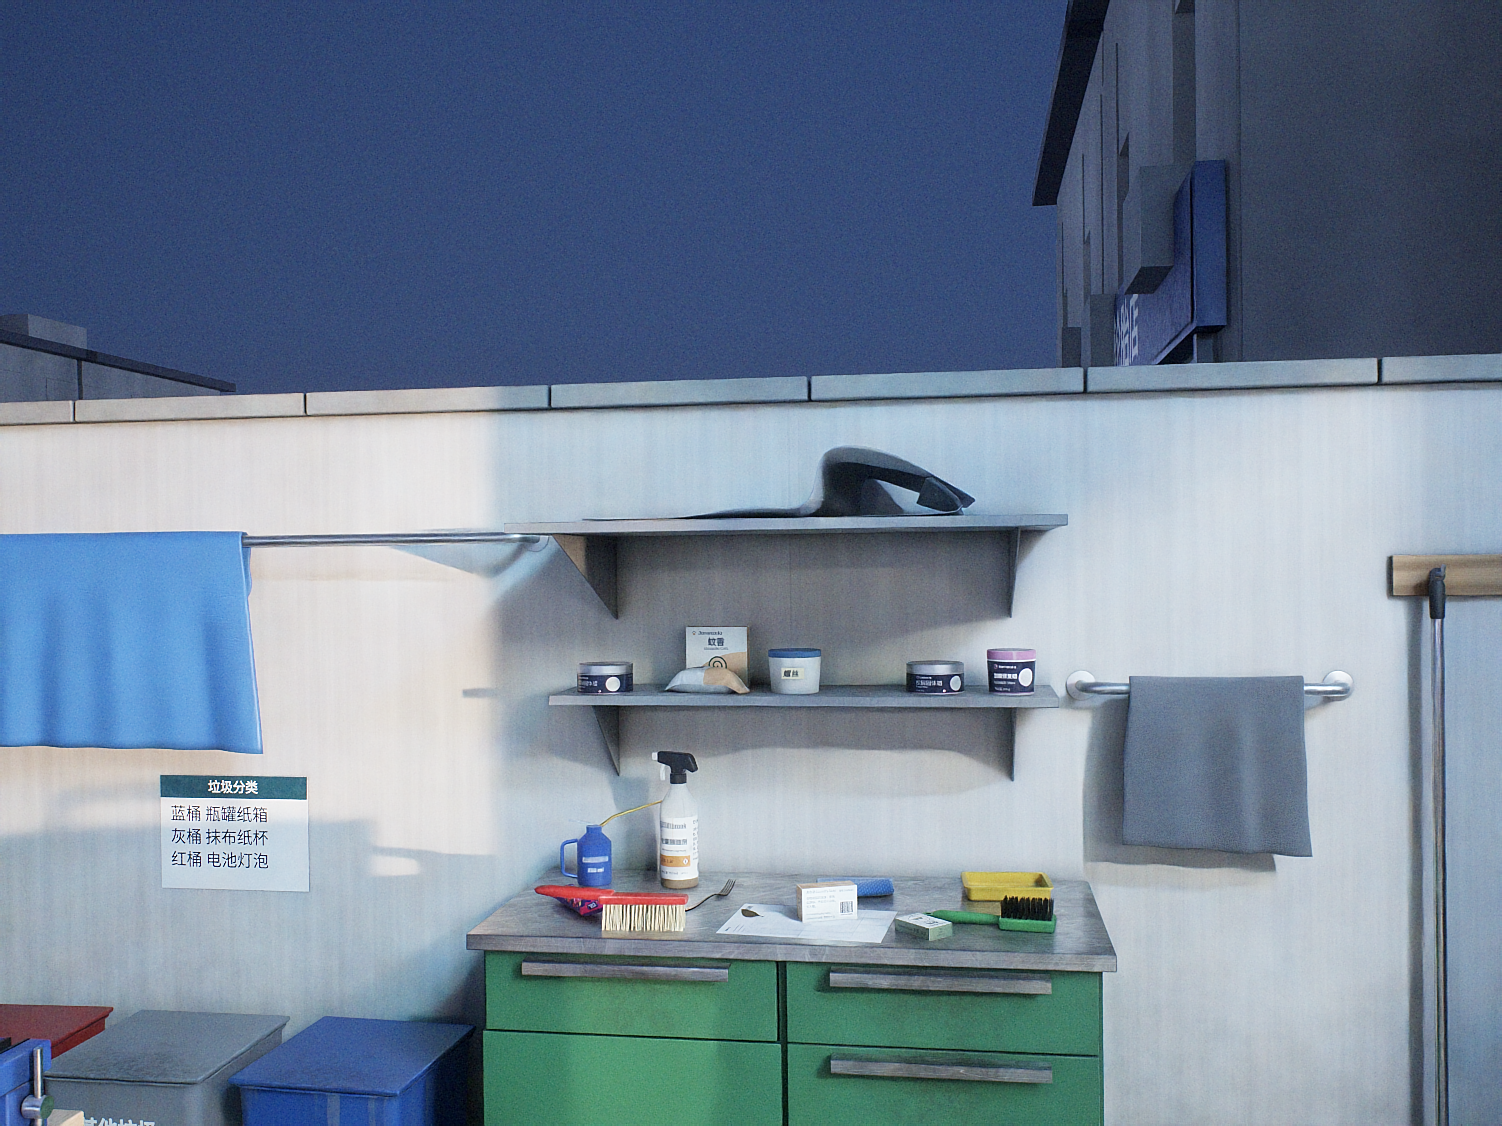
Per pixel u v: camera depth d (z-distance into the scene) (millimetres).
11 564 3044
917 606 2859
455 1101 2833
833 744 2889
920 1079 2356
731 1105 2408
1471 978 2696
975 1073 2307
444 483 3018
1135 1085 2799
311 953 3079
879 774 2875
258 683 3092
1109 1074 2807
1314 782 2739
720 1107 2411
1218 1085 2774
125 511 3139
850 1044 2375
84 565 3017
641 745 2955
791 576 2900
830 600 2887
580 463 2969
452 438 3014
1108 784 2802
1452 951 2701
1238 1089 2768
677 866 2768
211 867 3111
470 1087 3023
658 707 2948
